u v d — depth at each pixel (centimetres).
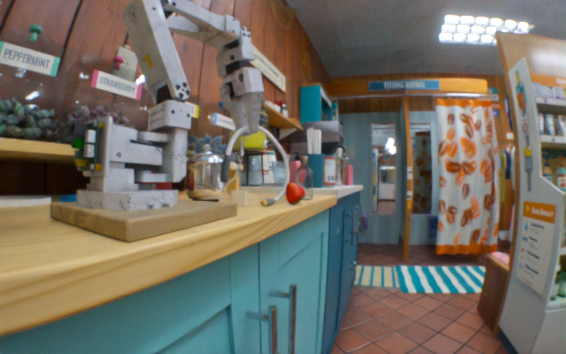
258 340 31.8
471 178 219.2
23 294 5.9
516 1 120.6
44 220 16.2
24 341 6.2
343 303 126.7
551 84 78.2
